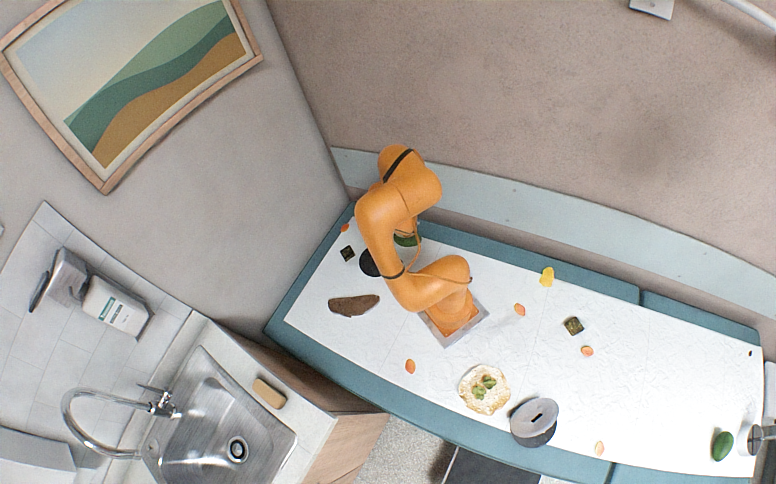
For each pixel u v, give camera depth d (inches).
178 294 23.56
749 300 15.79
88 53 9.22
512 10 14.24
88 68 9.77
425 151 30.66
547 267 31.16
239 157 26.46
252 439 23.62
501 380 24.96
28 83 5.85
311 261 39.22
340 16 20.31
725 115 9.35
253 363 23.32
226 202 26.71
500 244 34.77
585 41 13.23
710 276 18.89
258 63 23.95
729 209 13.38
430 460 41.16
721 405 13.84
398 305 32.70
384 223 18.06
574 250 30.72
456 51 19.19
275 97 27.79
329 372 29.25
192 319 25.10
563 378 23.49
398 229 28.67
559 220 27.85
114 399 14.41
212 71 19.61
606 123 17.09
